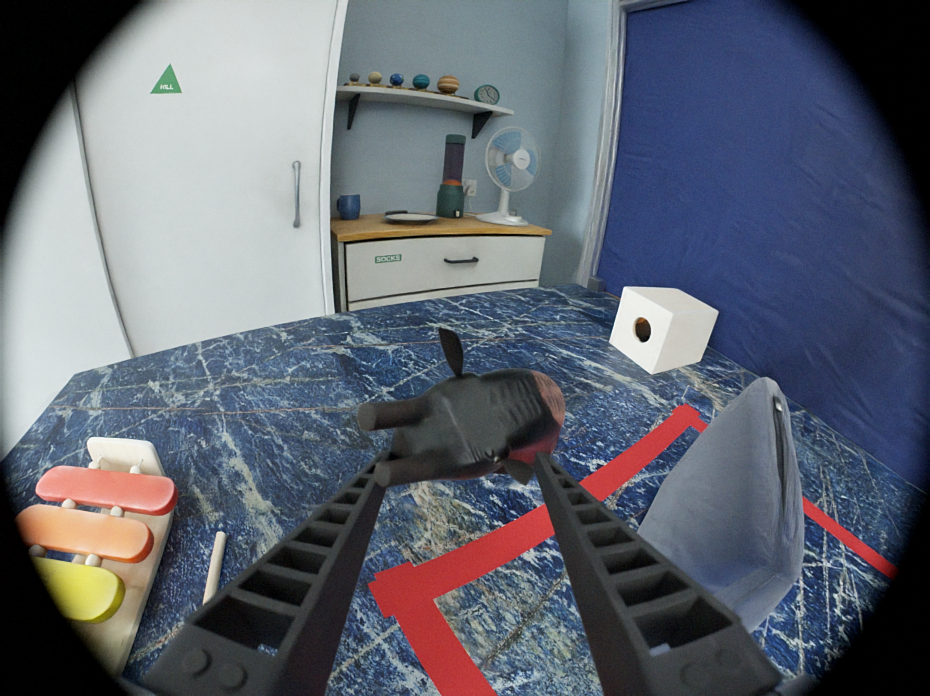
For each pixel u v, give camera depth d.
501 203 1.218
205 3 0.267
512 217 1.175
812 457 0.310
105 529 0.117
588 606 0.053
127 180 0.363
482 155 1.394
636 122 0.631
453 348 0.106
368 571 0.208
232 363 0.423
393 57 0.945
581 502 0.087
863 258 0.281
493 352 0.521
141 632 0.102
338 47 0.446
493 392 0.114
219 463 0.265
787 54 0.262
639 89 0.580
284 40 0.400
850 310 0.323
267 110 0.476
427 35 0.941
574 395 0.437
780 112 0.327
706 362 0.564
